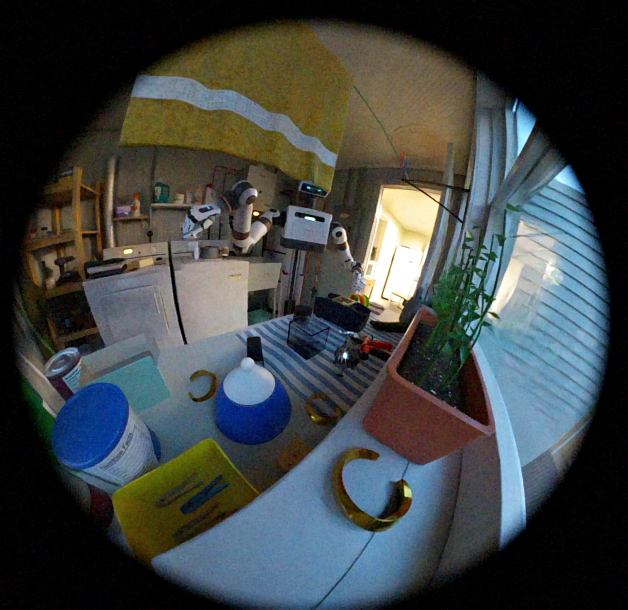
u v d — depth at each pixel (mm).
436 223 684
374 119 647
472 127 334
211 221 355
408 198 1936
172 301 1048
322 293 2402
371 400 176
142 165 700
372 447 122
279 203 2074
